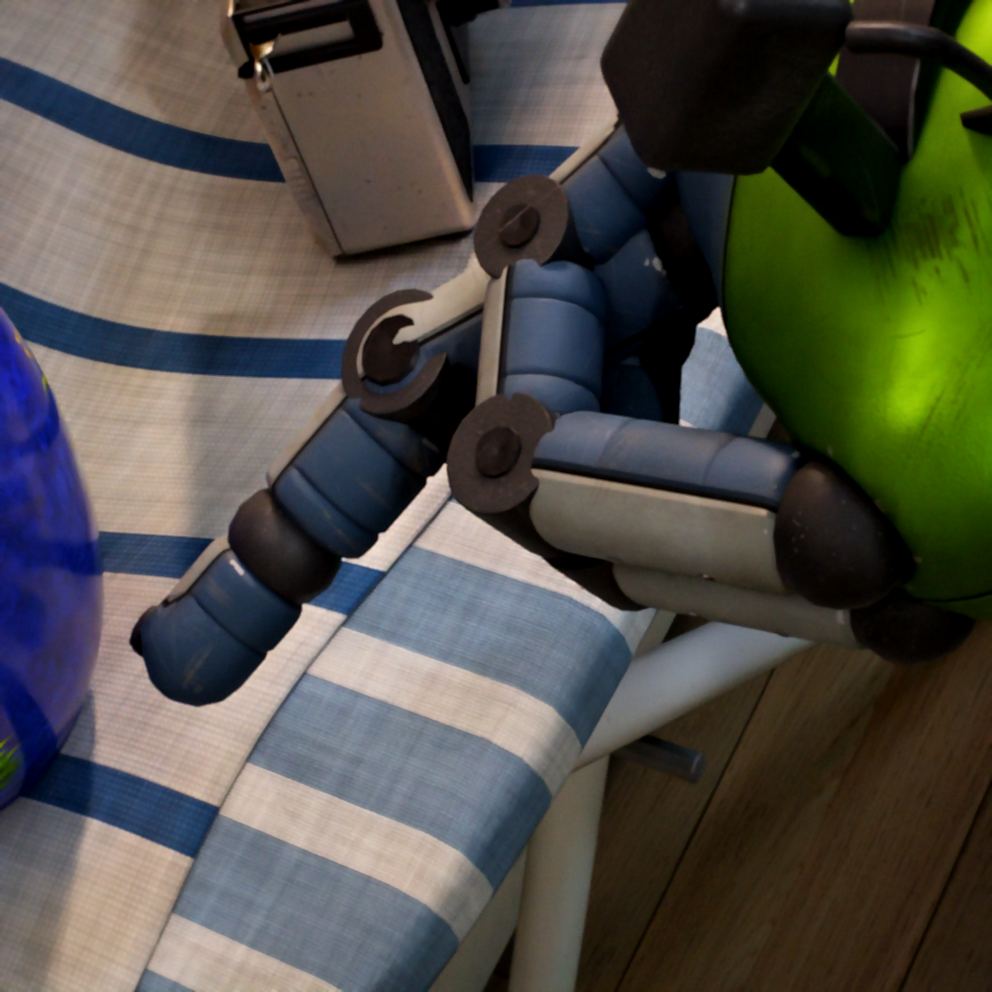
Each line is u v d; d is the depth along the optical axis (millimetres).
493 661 425
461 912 410
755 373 313
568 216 337
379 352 359
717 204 321
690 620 1465
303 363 475
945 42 252
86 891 421
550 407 329
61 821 430
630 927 1364
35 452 389
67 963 414
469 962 1342
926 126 297
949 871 1326
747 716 1418
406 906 405
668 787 1406
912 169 296
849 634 322
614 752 897
